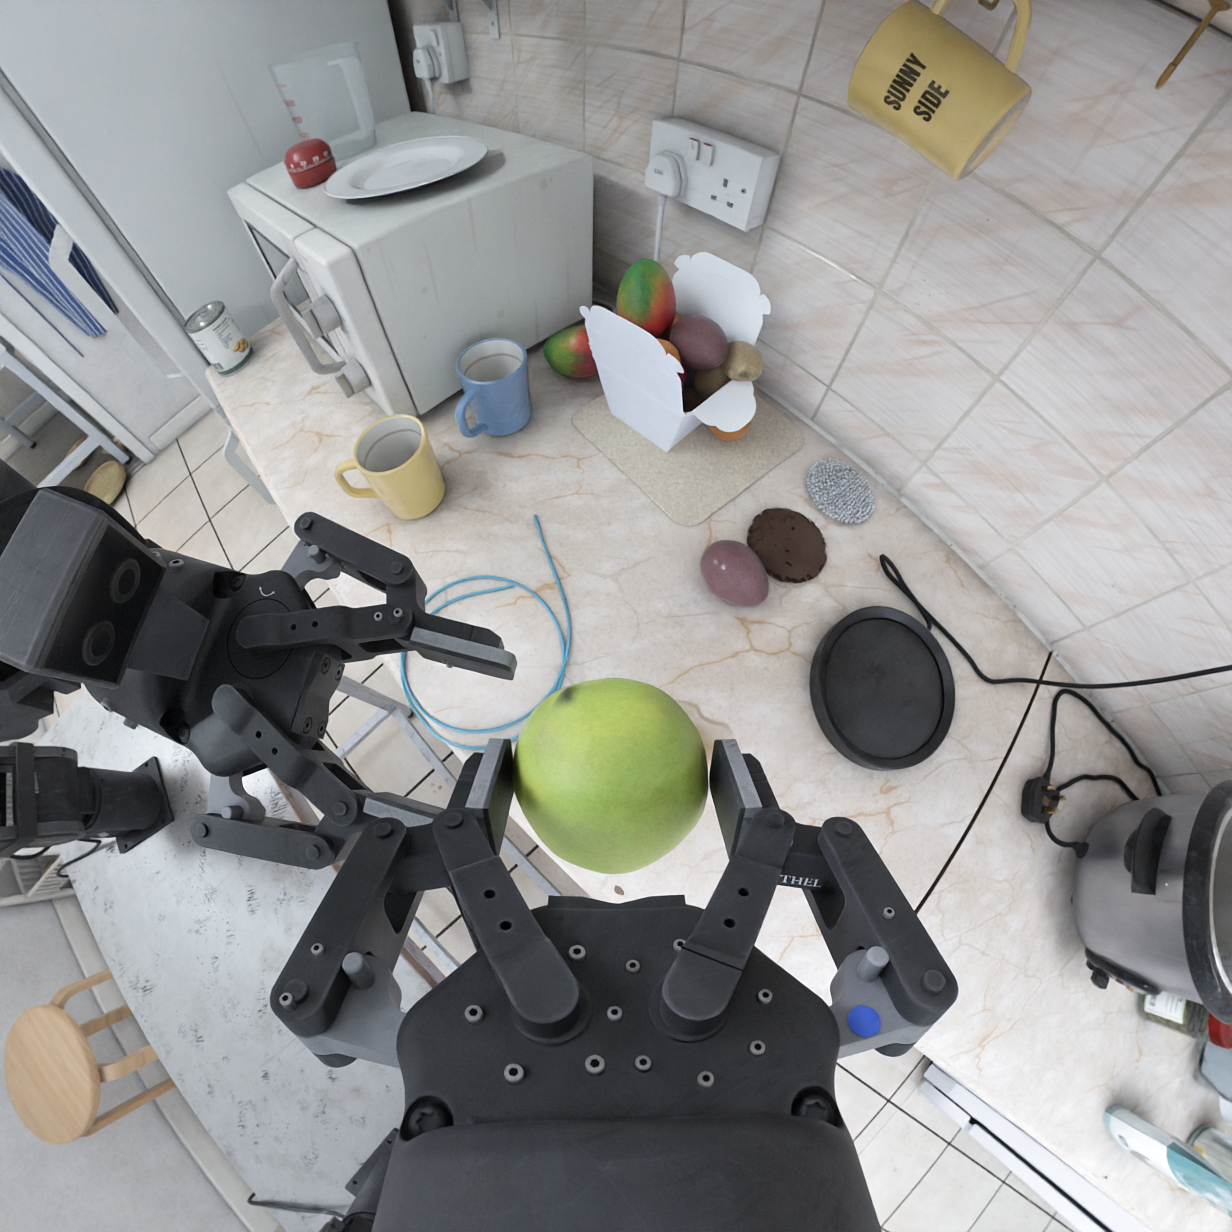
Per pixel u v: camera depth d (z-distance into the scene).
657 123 0.372
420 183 0.347
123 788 0.318
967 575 0.536
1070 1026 0.328
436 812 0.147
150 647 0.107
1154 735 0.420
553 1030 0.062
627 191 0.509
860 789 0.437
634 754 0.136
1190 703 0.357
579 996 0.067
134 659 0.102
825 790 0.436
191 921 0.325
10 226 0.611
